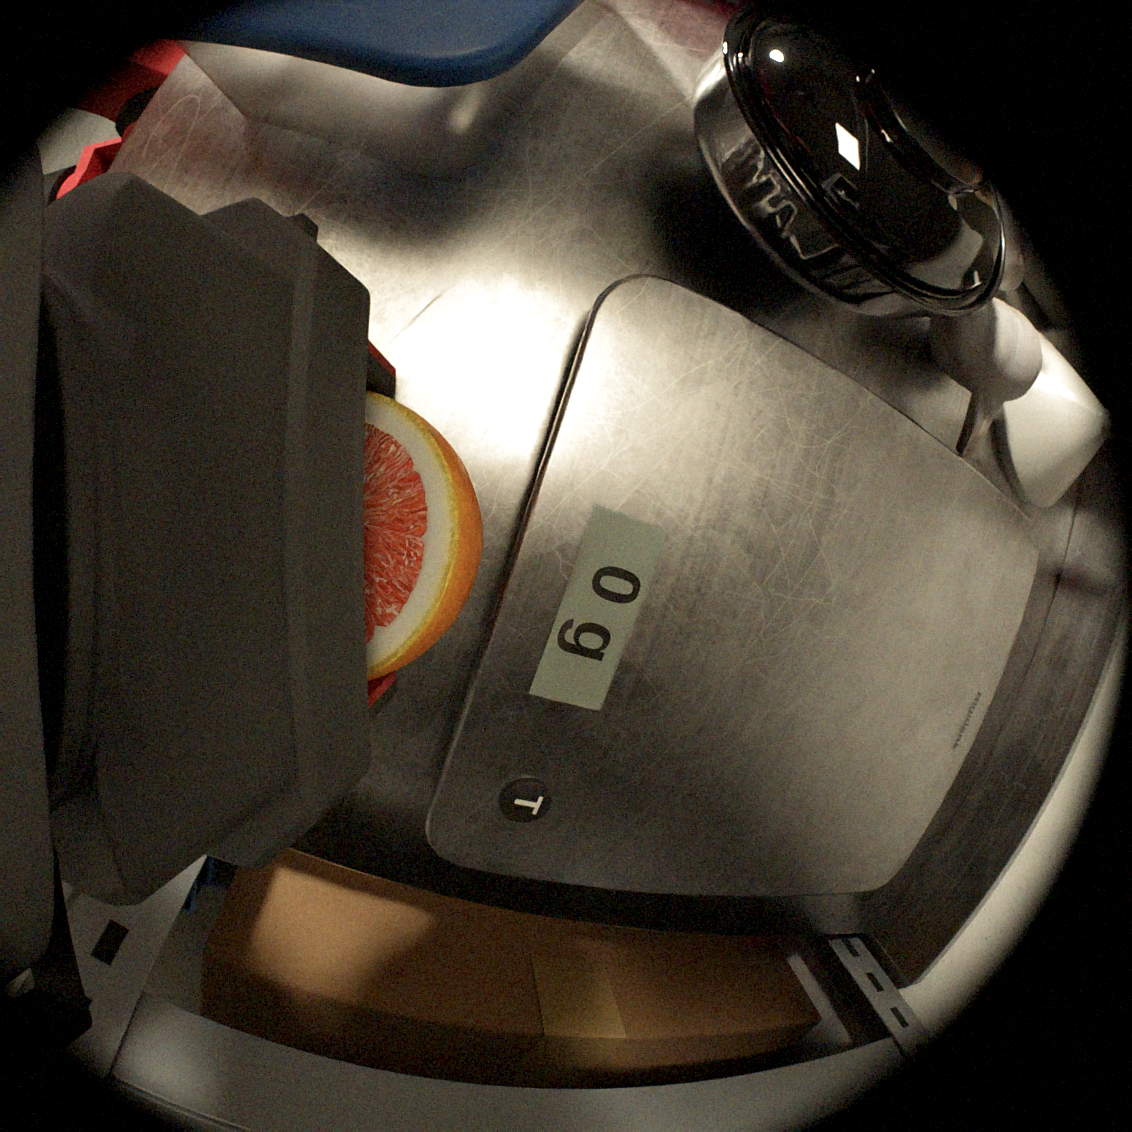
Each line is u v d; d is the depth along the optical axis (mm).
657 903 230
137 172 142
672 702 180
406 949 246
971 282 102
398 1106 122
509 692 175
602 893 225
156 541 52
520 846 189
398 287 165
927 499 172
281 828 83
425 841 211
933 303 112
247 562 70
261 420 71
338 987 205
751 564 172
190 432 56
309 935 230
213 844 60
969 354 146
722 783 190
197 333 55
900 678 188
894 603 180
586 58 145
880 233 98
